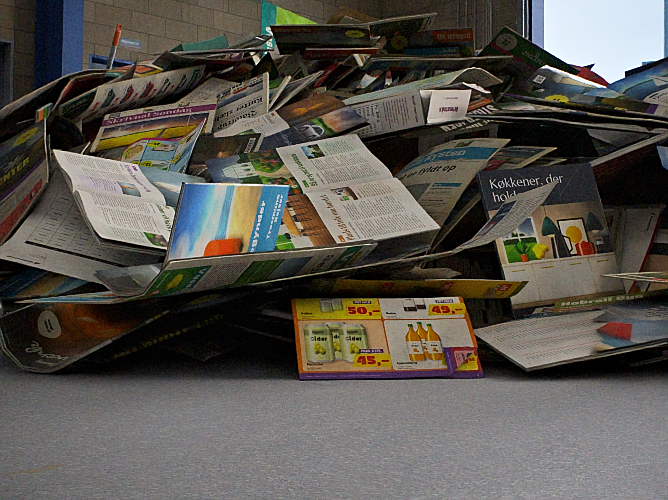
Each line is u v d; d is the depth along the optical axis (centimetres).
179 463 61.4
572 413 83.7
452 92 191.9
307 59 276.7
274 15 399.5
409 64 248.7
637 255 164.9
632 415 82.6
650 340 111.4
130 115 228.9
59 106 243.7
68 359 111.7
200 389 98.2
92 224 128.3
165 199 148.3
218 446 67.3
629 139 204.1
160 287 101.2
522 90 254.9
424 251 146.8
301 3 1078.0
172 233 105.7
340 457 63.9
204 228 111.9
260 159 170.3
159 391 96.3
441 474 58.8
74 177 143.4
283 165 166.9
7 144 175.7
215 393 95.3
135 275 115.3
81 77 246.5
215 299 138.9
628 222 171.7
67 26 813.2
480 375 110.1
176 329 122.1
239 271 110.3
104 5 896.1
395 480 57.1
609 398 93.3
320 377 107.1
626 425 77.3
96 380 104.8
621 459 63.5
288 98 231.2
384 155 177.6
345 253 125.9
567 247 152.5
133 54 918.9
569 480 57.2
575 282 150.8
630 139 204.0
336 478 57.5
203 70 265.2
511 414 83.0
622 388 101.1
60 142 227.6
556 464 61.9
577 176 157.4
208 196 110.5
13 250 132.0
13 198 151.8
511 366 123.3
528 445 68.5
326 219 144.4
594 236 154.9
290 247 136.6
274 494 53.3
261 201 124.3
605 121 193.8
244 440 69.8
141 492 53.4
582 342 115.9
